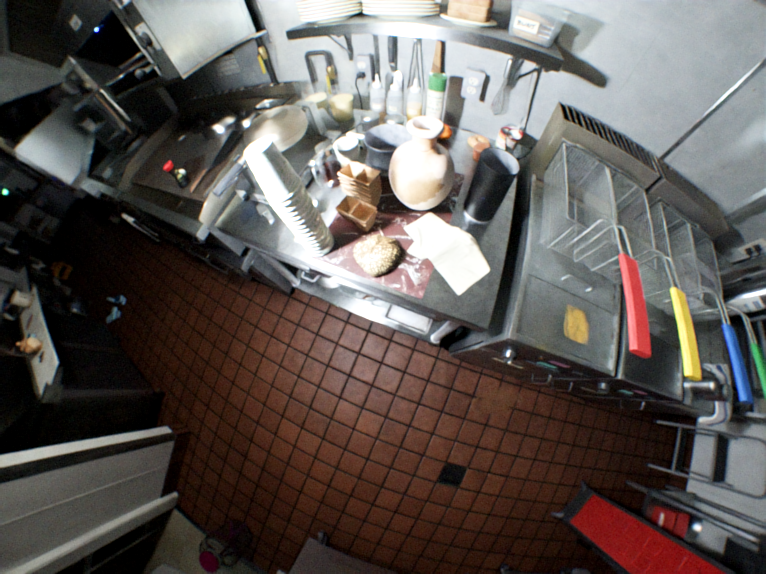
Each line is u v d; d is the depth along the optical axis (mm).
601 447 1090
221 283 1595
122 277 1679
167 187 780
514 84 572
